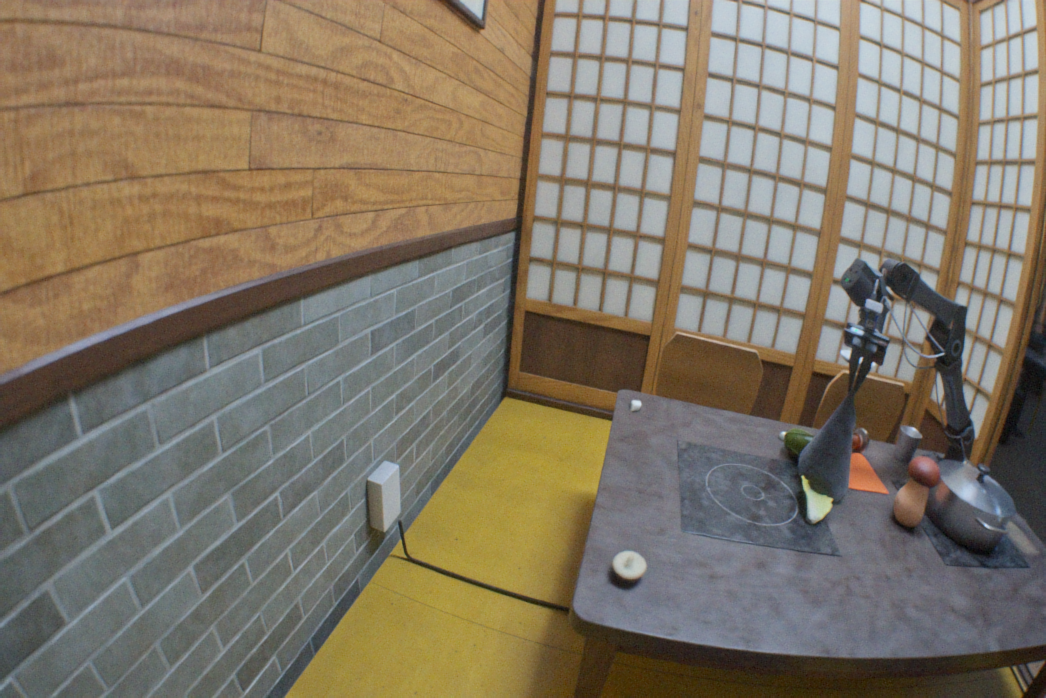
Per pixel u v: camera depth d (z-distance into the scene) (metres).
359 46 0.657
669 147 1.533
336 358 0.784
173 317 0.420
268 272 0.580
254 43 0.449
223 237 0.485
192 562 0.476
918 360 1.458
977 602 0.504
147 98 0.326
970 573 0.573
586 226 1.672
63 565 0.274
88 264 0.301
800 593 0.585
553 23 1.498
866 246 1.424
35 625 0.223
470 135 1.187
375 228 0.839
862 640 0.487
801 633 0.514
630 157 1.576
